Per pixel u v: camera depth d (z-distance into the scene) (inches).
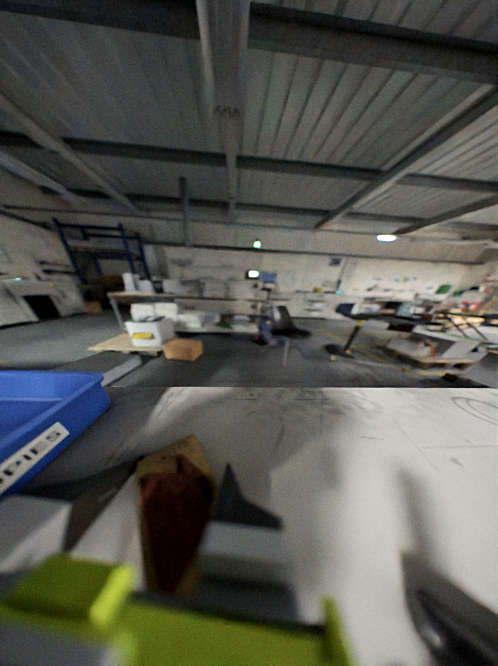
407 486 5.23
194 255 137.43
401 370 67.44
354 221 184.20
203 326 101.87
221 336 102.33
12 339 81.23
